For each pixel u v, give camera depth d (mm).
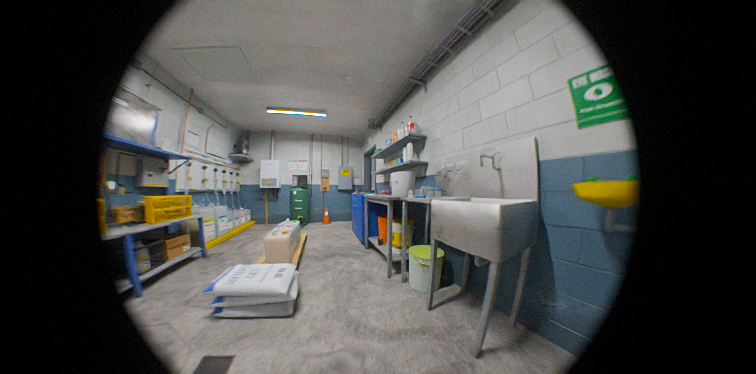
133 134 767
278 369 521
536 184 691
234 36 1075
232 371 449
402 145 2084
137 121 785
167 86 1233
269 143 3821
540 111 655
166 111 1319
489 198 983
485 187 1022
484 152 1020
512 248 583
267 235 2794
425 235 1656
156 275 960
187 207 1435
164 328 520
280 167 3837
